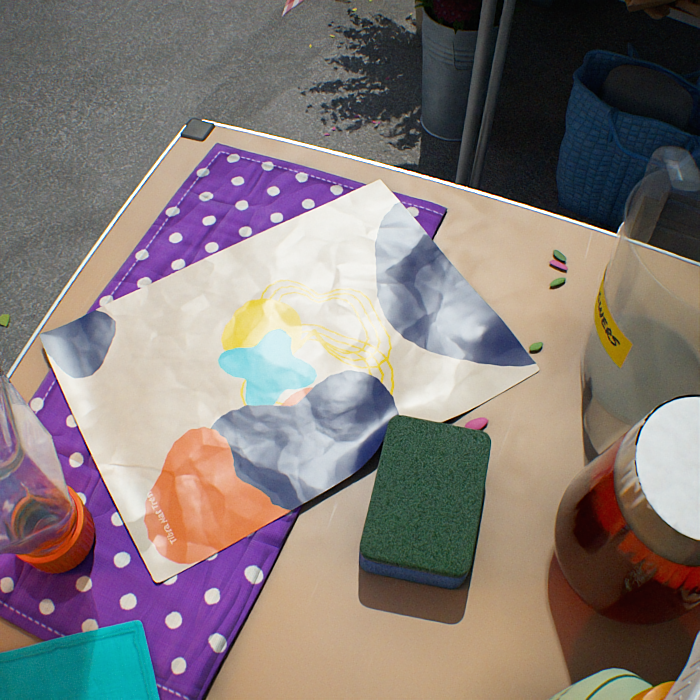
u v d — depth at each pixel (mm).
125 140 1673
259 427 500
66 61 1860
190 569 448
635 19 2010
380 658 423
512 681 415
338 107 1730
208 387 516
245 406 508
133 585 441
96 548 453
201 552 453
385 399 515
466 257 584
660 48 1930
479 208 612
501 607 440
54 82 1809
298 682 415
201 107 1732
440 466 455
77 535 428
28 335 1381
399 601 442
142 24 1944
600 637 428
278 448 492
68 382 513
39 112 1742
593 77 1418
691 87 1343
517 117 1723
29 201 1572
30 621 423
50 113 1738
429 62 1516
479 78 1149
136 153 1647
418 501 443
